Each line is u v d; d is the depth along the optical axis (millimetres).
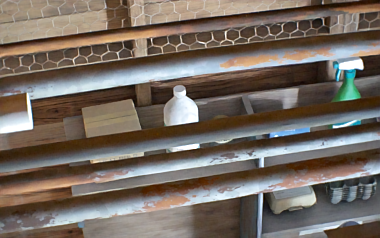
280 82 2651
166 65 1265
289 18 1399
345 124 2485
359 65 2377
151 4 2384
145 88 2463
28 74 1250
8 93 1239
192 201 1069
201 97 2636
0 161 1124
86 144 1139
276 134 2454
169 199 1061
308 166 1084
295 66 2620
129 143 1144
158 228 2832
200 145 2504
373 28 2463
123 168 1112
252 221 2626
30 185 1099
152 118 2518
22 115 1177
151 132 1151
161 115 2517
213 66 1277
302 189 2653
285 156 2453
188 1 2399
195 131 1155
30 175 1102
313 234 2995
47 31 2381
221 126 1160
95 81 1255
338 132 1146
